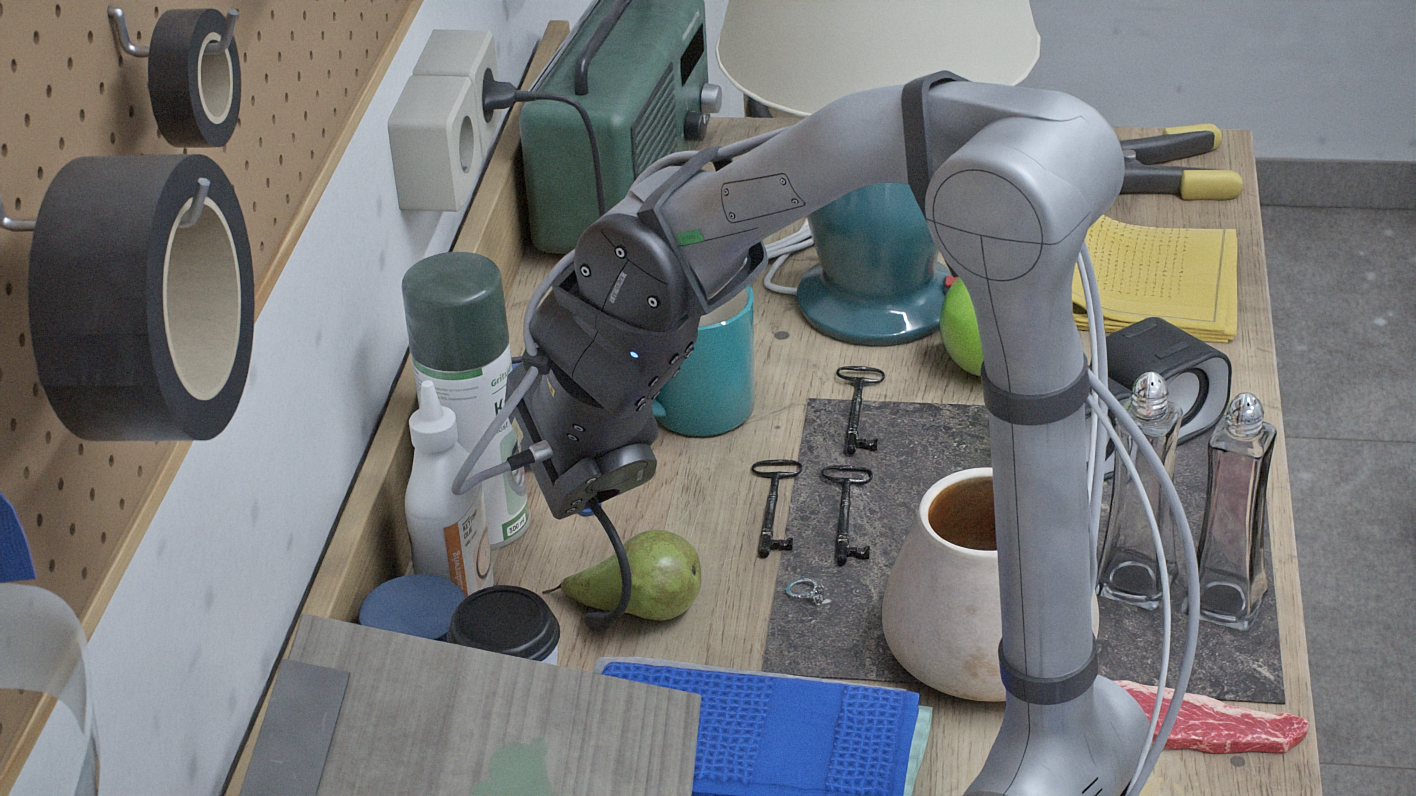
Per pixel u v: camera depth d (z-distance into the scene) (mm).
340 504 1497
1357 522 2963
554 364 1260
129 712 1155
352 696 1062
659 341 1169
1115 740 1207
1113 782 1200
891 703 1377
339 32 1377
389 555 1507
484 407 1500
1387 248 3480
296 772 1016
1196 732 1378
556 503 1383
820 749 1349
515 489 1553
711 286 1163
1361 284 3404
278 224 1280
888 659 1456
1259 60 3461
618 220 1145
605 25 1820
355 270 1508
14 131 946
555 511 1397
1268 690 1417
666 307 1149
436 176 1585
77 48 1005
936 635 1393
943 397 1682
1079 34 3476
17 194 952
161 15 1036
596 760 1063
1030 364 1051
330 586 1401
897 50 1549
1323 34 3423
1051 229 988
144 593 1169
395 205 1596
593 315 1178
